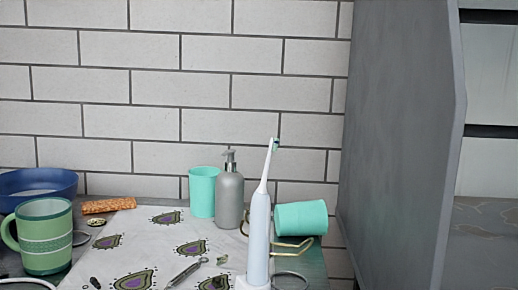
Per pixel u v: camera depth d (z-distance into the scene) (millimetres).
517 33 974
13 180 1082
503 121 1018
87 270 816
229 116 1114
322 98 1097
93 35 1080
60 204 844
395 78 672
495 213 932
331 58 1074
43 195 952
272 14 1056
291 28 1061
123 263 844
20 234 779
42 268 790
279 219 944
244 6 1053
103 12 1067
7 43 1090
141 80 1101
